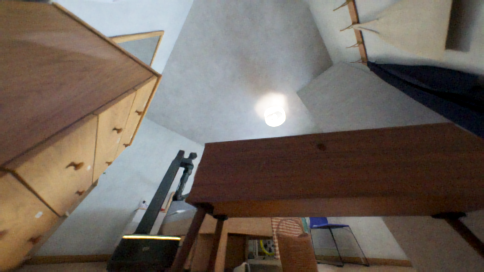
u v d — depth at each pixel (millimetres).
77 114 373
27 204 376
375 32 865
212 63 2068
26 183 320
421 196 357
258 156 541
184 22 1690
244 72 2169
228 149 597
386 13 722
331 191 398
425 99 766
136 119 844
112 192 1983
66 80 396
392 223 717
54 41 426
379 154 465
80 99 396
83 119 379
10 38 355
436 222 625
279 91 2426
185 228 1431
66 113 358
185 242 370
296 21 1667
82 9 597
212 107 2732
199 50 1932
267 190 430
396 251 1774
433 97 734
